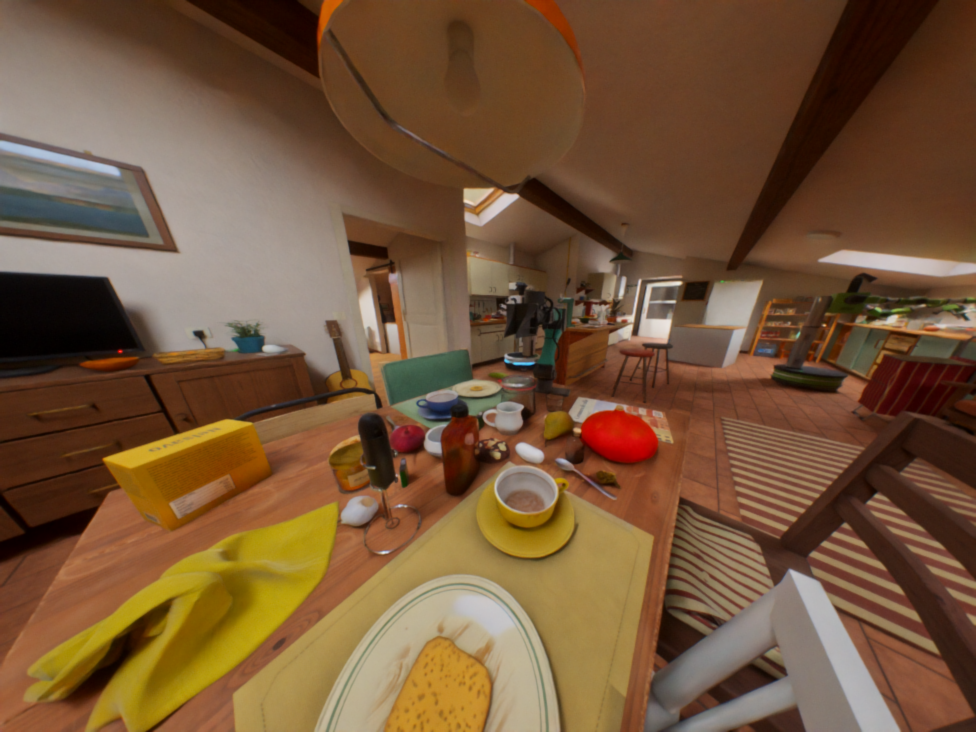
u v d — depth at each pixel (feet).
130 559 1.026
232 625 0.806
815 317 8.286
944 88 2.633
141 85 3.363
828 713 0.502
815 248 8.603
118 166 3.326
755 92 3.208
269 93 4.241
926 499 1.155
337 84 1.075
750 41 2.629
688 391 8.282
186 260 3.956
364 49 1.057
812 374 8.221
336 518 1.223
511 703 0.635
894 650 2.045
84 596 0.895
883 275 9.852
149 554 1.046
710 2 2.375
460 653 0.711
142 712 0.608
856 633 2.147
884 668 1.940
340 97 1.127
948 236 5.654
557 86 1.182
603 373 10.497
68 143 3.085
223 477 1.313
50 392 2.597
